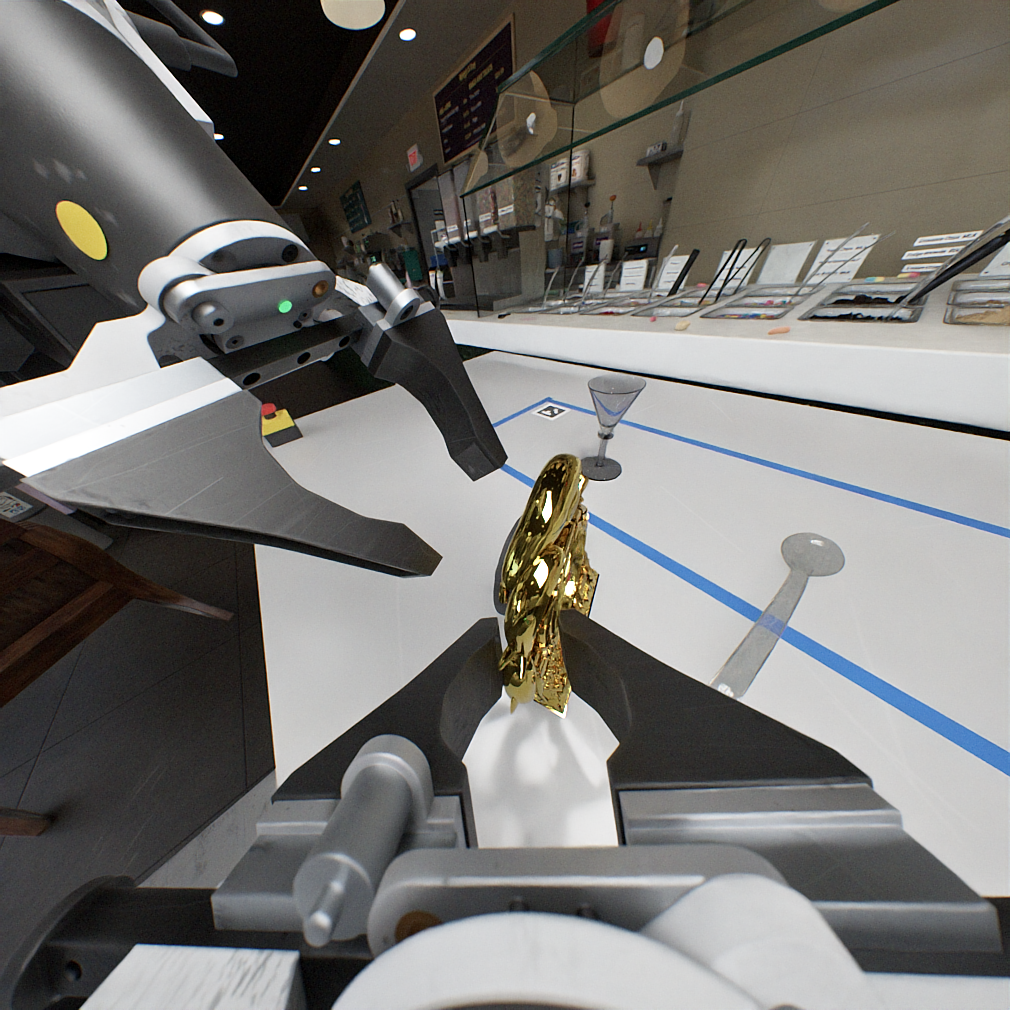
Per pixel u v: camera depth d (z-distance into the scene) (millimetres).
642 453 421
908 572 239
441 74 3082
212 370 71
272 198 6653
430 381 128
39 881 685
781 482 339
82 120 55
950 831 140
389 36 2490
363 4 1248
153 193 60
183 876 364
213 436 65
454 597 278
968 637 199
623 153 2303
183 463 61
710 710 59
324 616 280
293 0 2300
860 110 1172
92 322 104
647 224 2416
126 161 58
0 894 677
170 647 1124
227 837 386
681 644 220
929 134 1095
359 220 5961
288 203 6611
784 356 522
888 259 1292
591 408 559
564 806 164
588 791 167
